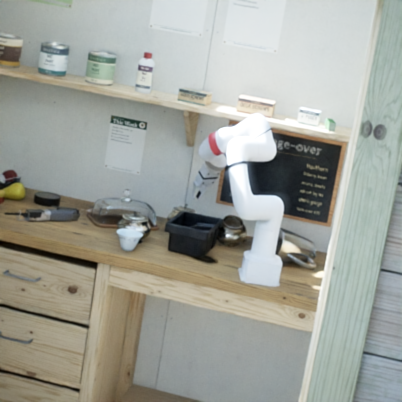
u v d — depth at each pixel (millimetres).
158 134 4095
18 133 4233
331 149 3937
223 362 4206
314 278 3663
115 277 3624
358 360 1427
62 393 3750
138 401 4158
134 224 3700
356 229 1394
